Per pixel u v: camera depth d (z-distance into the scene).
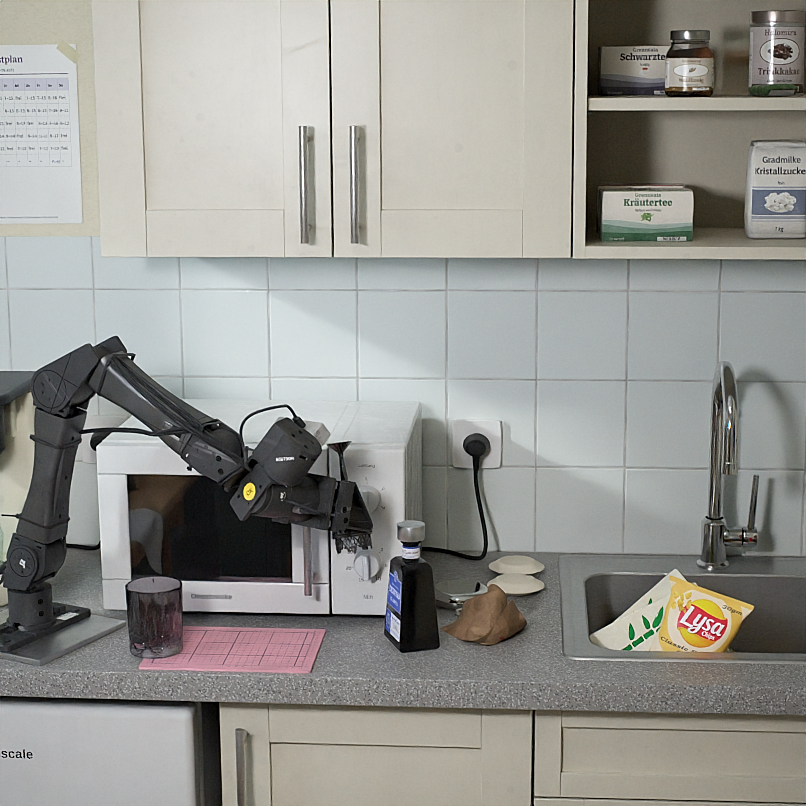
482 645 2.398
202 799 2.420
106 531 2.498
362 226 2.446
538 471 2.829
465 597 2.546
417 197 2.439
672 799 2.312
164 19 2.419
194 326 2.830
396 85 2.410
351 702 2.281
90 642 2.421
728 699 2.235
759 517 2.813
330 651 2.378
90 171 2.798
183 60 2.428
